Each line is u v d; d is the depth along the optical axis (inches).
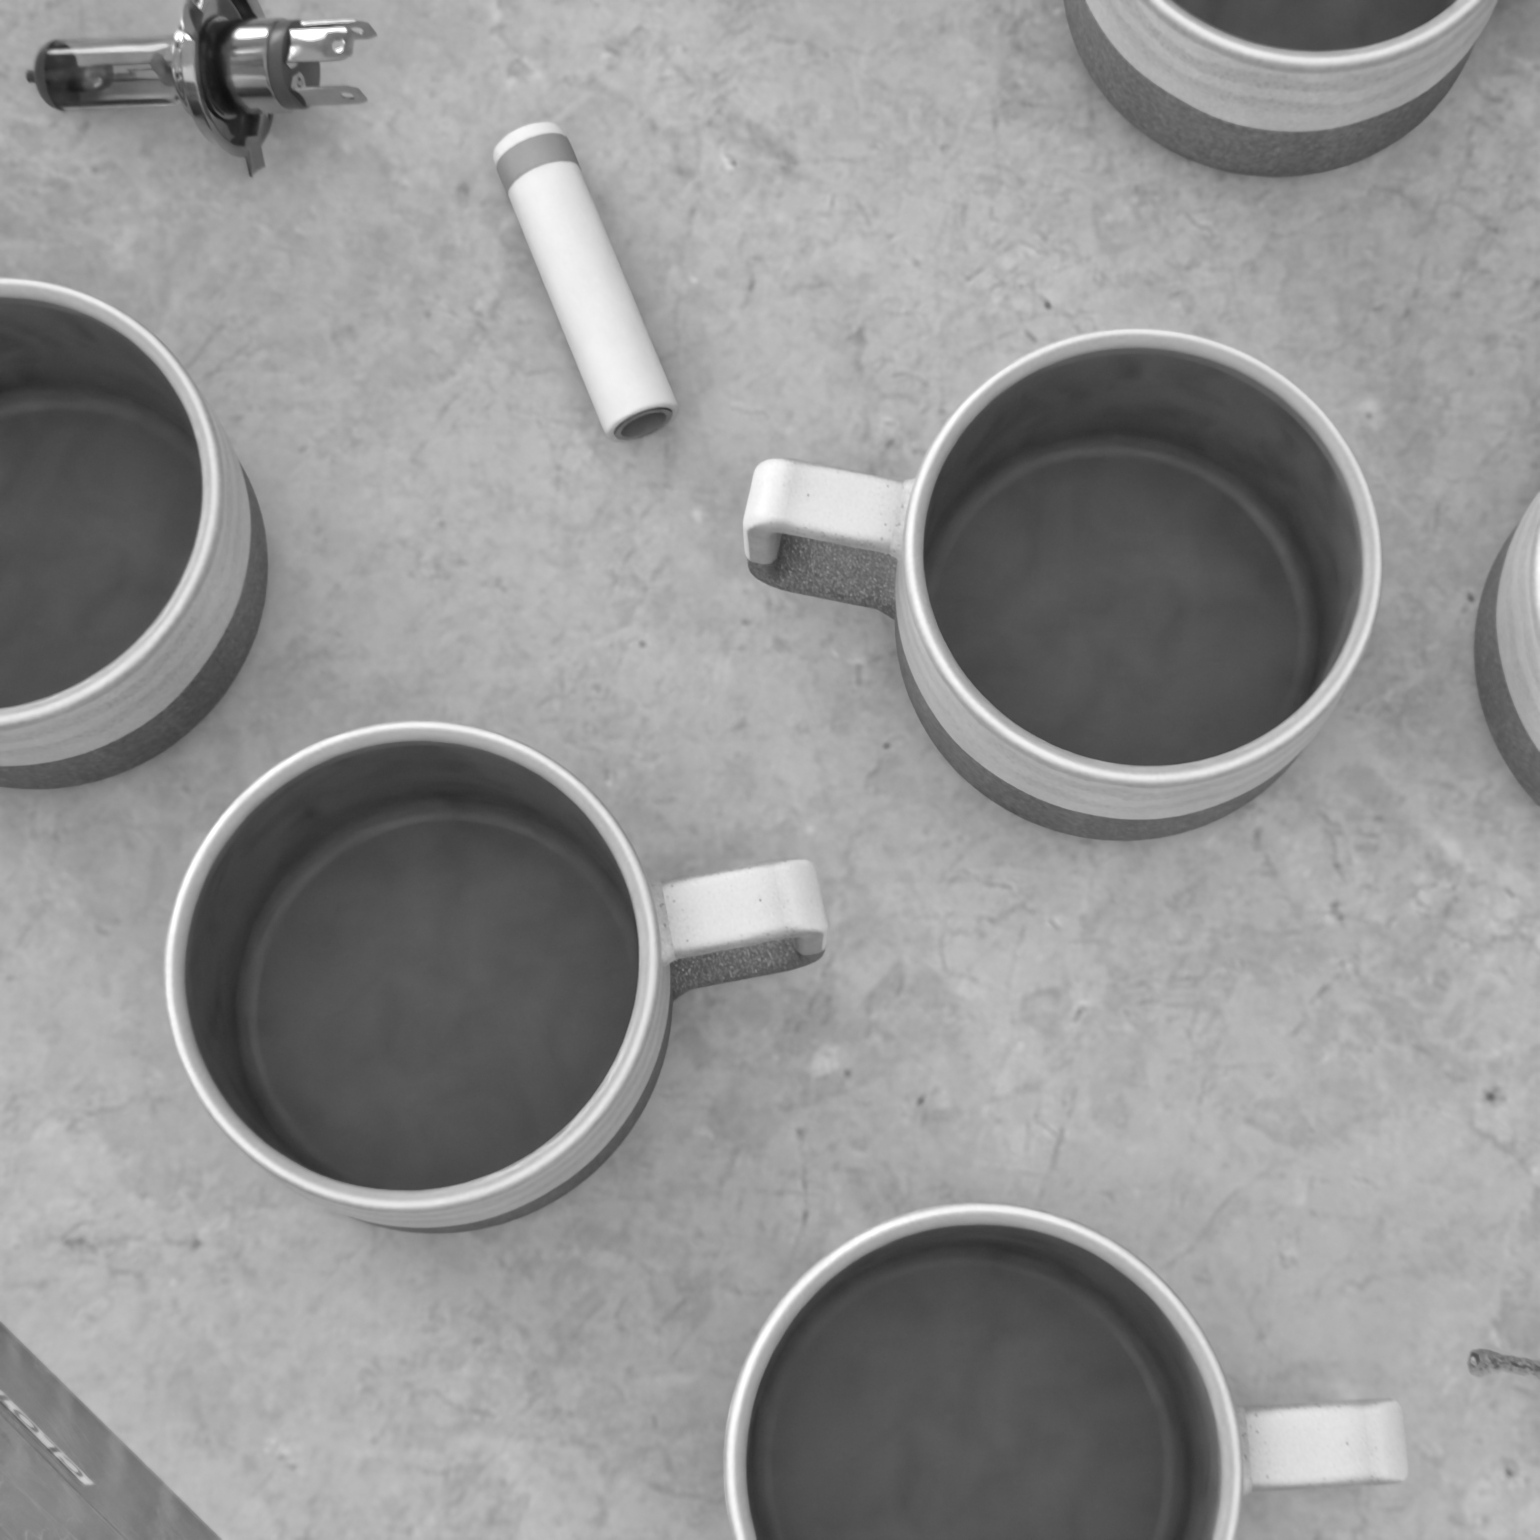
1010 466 26.50
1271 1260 25.07
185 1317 25.00
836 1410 24.48
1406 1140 25.32
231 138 27.36
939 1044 25.55
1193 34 25.14
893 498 24.34
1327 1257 25.07
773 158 27.68
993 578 26.30
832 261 27.41
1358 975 25.69
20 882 25.96
